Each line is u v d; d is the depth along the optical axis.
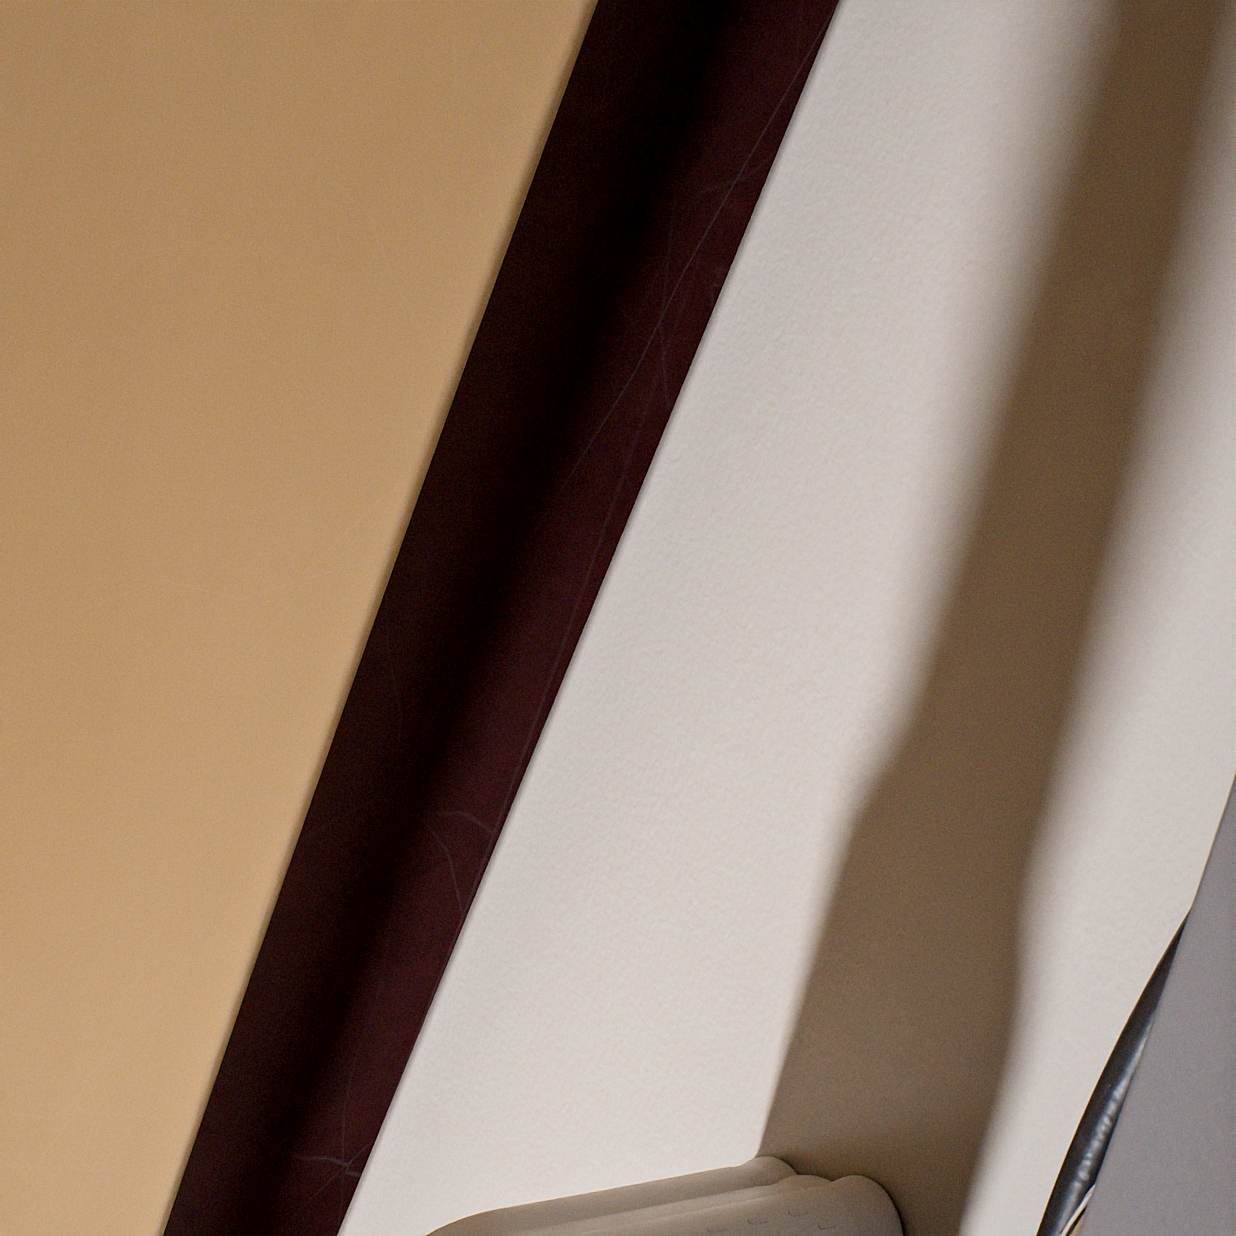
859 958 0.273
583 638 0.312
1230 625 0.230
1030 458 0.250
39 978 0.316
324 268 0.270
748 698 0.286
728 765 0.289
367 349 0.279
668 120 0.297
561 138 0.292
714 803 0.292
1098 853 0.244
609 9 0.283
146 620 0.289
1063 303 0.245
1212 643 0.232
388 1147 0.353
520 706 0.347
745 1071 0.289
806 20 0.297
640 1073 0.305
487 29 0.260
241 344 0.271
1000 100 0.250
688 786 0.296
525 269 0.301
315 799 0.341
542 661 0.344
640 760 0.303
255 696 0.303
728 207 0.309
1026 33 0.247
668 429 0.297
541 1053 0.322
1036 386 0.248
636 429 0.325
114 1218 0.353
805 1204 0.265
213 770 0.308
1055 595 0.248
